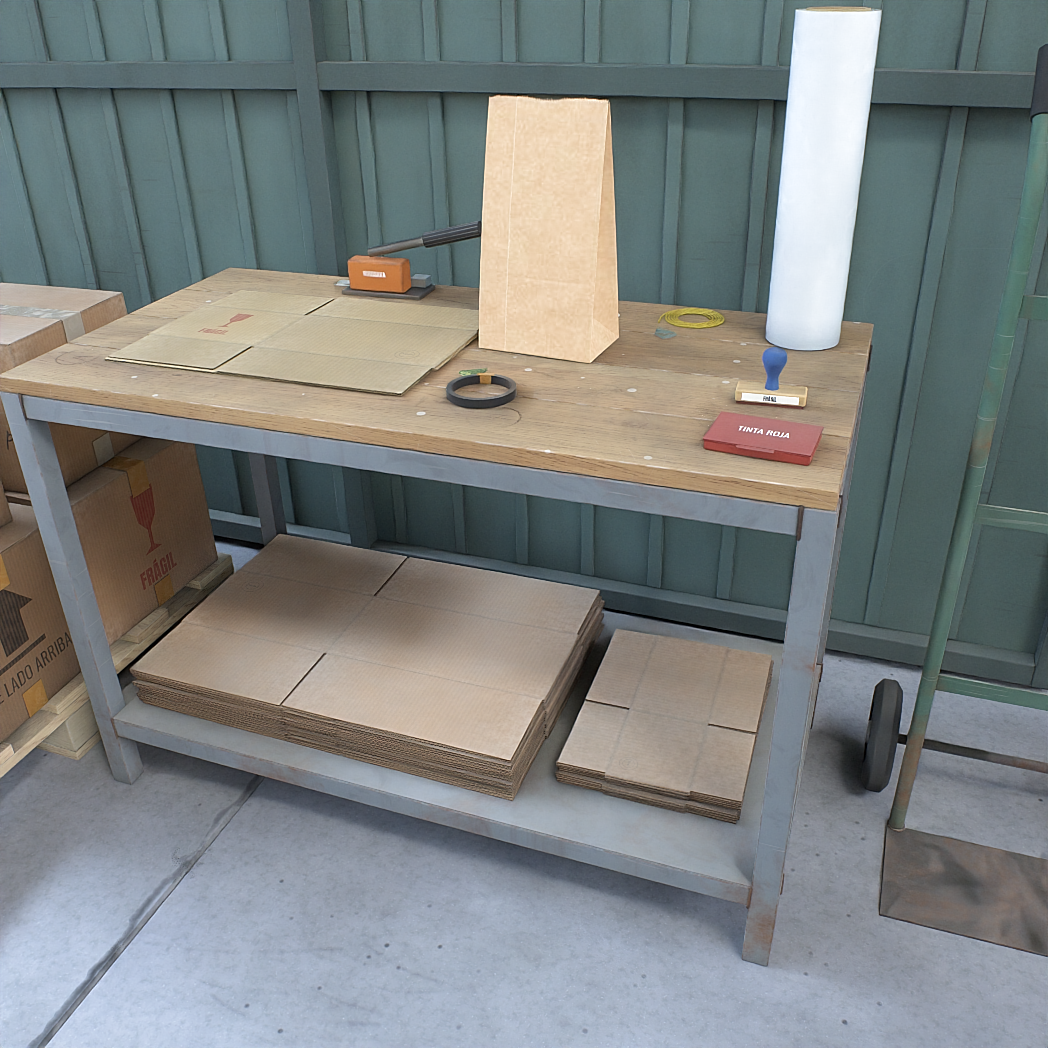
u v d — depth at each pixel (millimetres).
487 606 1917
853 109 1320
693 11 1685
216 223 2211
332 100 1983
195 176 2173
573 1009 1443
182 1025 1431
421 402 1346
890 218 1731
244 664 1776
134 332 1630
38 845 1732
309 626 1872
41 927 1582
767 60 1673
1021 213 1215
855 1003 1439
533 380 1406
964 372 1809
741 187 1794
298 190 2092
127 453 2025
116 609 1992
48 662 1832
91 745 1944
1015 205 1654
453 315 1641
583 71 1751
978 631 2037
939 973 1477
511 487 1249
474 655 1785
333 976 1499
